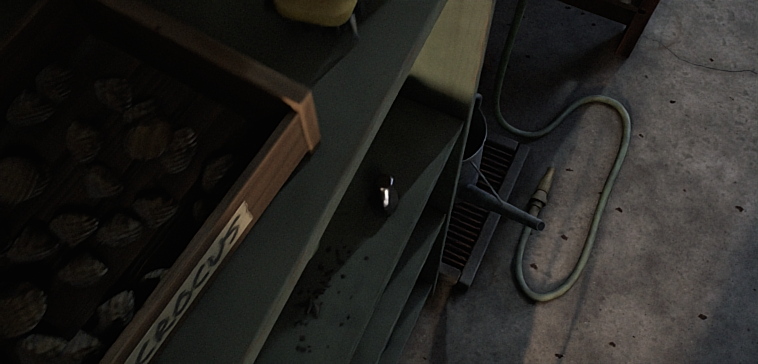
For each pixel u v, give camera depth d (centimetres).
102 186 37.7
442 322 163.7
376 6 45.3
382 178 75.0
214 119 41.4
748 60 191.1
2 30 44.9
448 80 79.0
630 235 171.6
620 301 165.2
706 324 162.9
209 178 37.6
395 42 44.2
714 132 182.5
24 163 36.3
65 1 40.0
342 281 77.3
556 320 163.6
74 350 33.8
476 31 68.9
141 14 37.9
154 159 40.4
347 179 41.3
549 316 164.0
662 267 168.4
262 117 39.9
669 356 160.1
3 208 39.3
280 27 44.8
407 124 84.9
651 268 168.3
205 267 34.9
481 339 162.0
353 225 79.8
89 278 35.8
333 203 40.4
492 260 169.5
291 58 43.8
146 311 31.9
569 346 161.2
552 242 171.1
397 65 43.6
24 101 39.1
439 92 82.2
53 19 39.9
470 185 163.0
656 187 176.6
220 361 36.5
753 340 161.4
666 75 189.4
